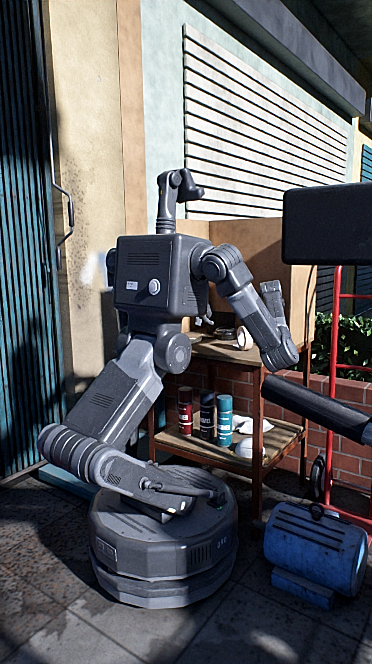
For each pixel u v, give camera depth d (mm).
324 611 1386
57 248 2125
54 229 2289
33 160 2165
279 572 1483
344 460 2057
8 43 2000
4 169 2039
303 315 1859
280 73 4052
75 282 2336
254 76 3600
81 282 2369
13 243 2110
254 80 3639
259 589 1477
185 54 2863
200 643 1282
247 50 3539
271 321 1320
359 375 2098
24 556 1654
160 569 1328
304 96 4544
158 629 1330
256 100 3665
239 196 3588
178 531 1385
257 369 1595
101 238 2456
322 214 415
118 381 1336
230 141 3406
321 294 5461
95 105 2334
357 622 1345
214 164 3249
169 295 1299
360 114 5709
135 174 2629
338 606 1405
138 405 1278
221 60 3253
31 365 2291
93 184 2373
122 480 1207
